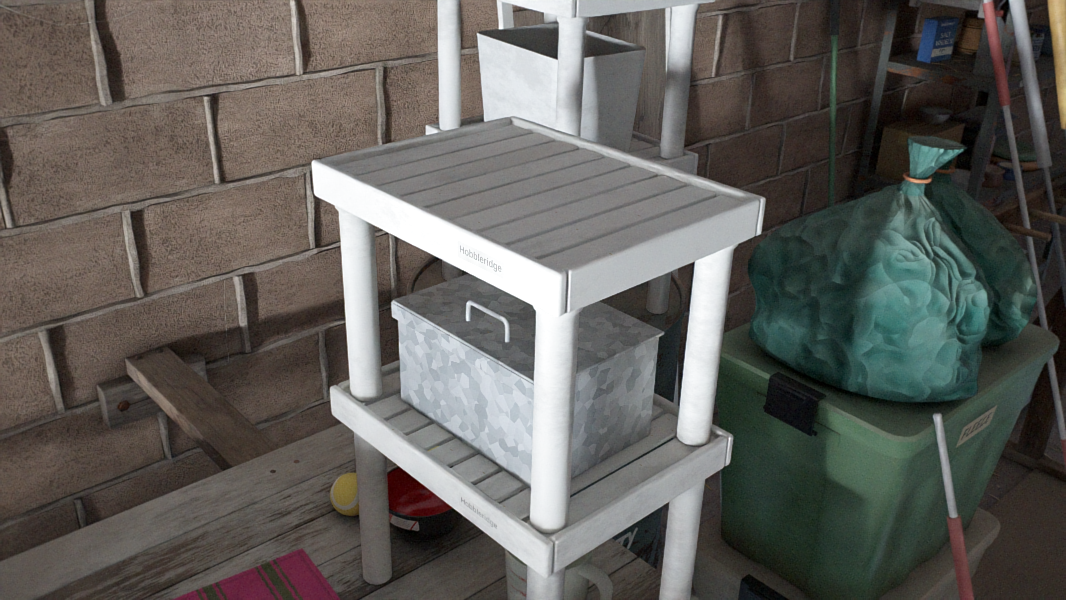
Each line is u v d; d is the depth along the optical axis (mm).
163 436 2178
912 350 1585
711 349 1145
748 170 3354
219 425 1838
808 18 3278
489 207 1062
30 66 1741
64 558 1446
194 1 1895
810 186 3663
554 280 890
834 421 1648
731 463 1918
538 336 957
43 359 1943
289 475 1641
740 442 1876
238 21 1967
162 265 2041
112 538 1488
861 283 1600
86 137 1848
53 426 2004
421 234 1027
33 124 1777
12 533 2025
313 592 1398
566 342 950
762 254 1759
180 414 1871
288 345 2326
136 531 1504
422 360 1213
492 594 1406
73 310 1948
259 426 2341
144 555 1457
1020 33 2158
